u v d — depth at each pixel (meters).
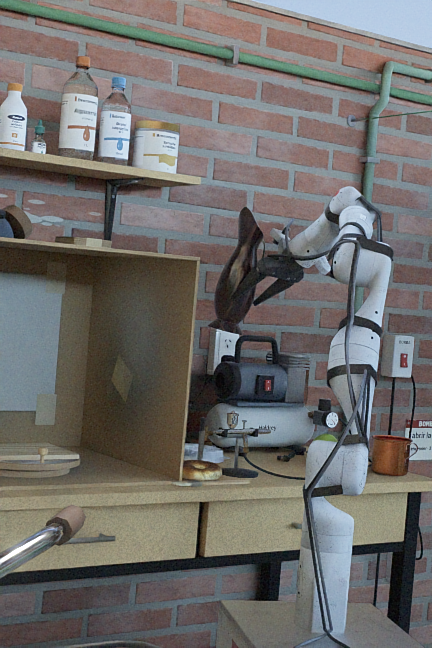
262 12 2.933
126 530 2.169
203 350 2.907
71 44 2.632
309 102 3.041
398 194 3.247
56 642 2.727
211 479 2.330
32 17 2.575
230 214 2.924
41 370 2.534
